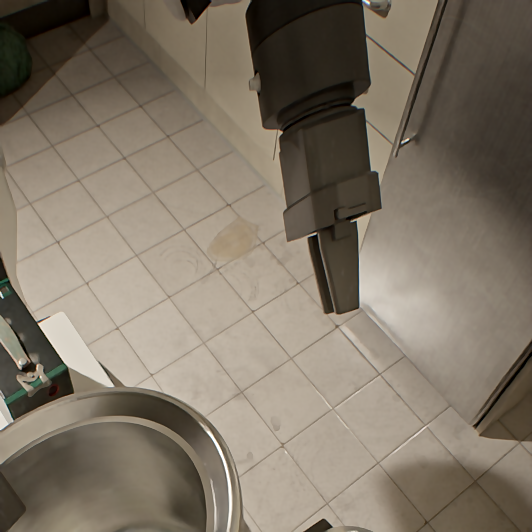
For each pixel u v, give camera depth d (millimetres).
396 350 1685
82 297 1725
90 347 1649
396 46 1248
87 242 1818
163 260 1798
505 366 1344
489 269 1262
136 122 2069
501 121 1094
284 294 1758
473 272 1301
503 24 1015
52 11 2243
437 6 1099
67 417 292
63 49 2235
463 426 1584
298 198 443
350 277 448
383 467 1522
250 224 1877
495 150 1130
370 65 1325
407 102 1247
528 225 1143
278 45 387
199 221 1874
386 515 1465
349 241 440
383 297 1583
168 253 1811
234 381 1619
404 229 1412
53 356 574
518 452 1556
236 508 223
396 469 1521
